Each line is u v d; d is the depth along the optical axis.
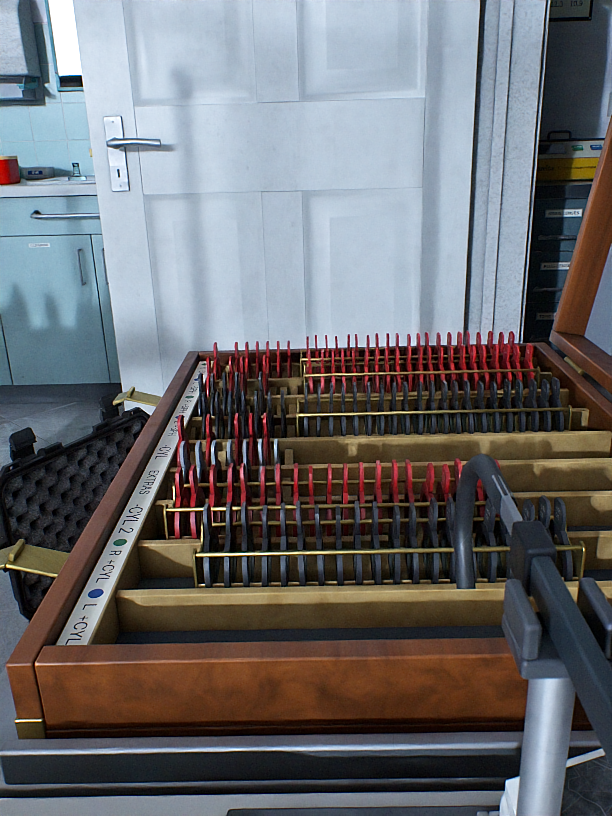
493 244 1.810
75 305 2.813
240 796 0.263
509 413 0.536
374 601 0.356
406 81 1.661
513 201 1.784
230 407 0.545
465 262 1.790
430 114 1.672
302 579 0.361
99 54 1.657
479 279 1.853
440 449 0.534
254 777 0.291
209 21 1.627
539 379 0.624
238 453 0.498
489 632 0.356
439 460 0.538
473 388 0.631
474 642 0.300
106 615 0.343
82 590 0.357
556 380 0.541
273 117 1.690
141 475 0.477
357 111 1.677
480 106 1.707
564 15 2.548
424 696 0.301
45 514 1.429
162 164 1.738
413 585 0.358
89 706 0.304
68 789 0.294
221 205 1.777
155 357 1.913
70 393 3.005
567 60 2.609
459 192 1.731
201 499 0.432
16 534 1.382
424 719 0.305
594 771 0.213
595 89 2.643
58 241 2.725
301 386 0.668
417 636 0.355
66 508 1.466
